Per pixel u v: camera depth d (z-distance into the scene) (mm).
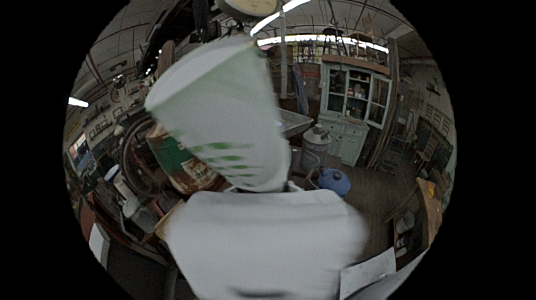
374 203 1087
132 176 504
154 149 328
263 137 60
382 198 1090
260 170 83
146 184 645
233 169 70
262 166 80
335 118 1670
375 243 632
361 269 201
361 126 1392
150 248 732
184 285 476
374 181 1395
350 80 1443
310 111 1747
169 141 328
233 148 52
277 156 90
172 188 531
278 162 98
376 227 796
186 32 678
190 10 348
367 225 880
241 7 190
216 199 137
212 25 500
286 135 382
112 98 1816
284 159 114
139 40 982
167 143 327
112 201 328
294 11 1536
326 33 1068
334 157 922
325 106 1698
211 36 575
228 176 86
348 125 1512
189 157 394
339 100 1745
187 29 658
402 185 1075
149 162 969
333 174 457
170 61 538
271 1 205
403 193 946
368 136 2494
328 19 1552
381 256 193
